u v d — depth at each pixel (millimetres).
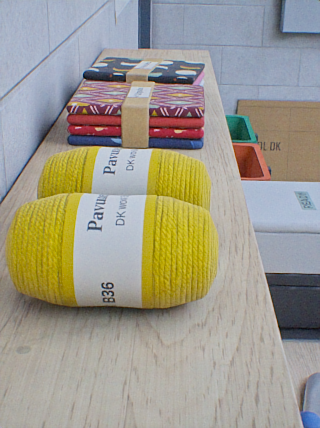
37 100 682
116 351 345
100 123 665
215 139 709
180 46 3760
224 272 429
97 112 660
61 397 310
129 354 343
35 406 304
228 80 3832
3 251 450
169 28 3721
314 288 1012
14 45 579
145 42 3388
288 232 977
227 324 372
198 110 656
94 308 384
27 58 631
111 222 355
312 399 861
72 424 293
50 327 365
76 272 351
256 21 3700
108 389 316
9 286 406
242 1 3659
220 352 346
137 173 434
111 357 340
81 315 377
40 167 613
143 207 361
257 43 3747
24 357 339
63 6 823
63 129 733
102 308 385
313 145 3912
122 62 877
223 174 606
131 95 691
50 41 744
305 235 976
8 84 562
